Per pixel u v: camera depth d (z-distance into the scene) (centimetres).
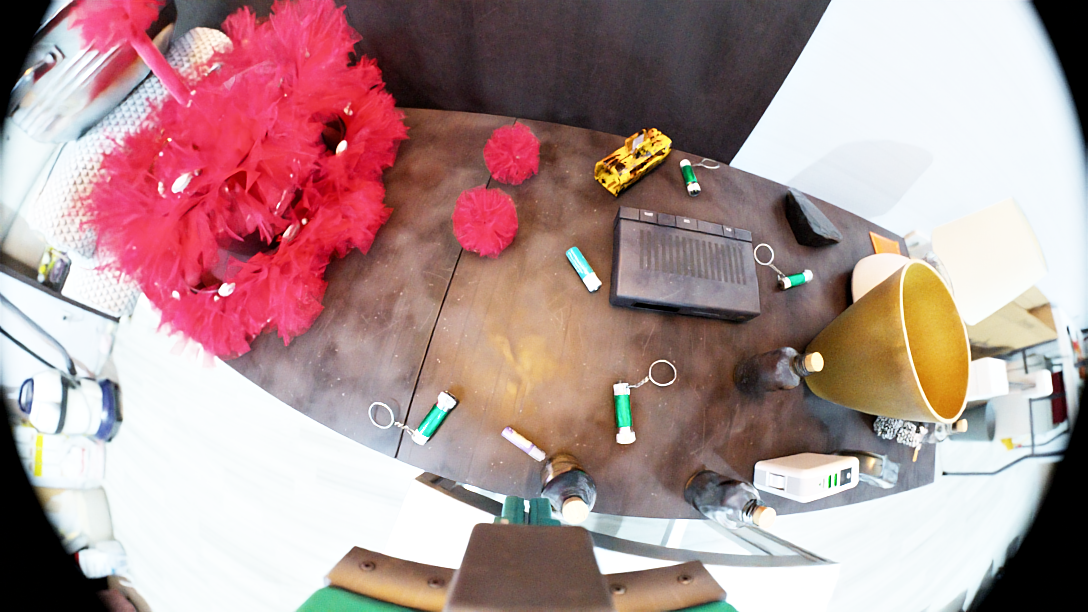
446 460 23.9
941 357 14.7
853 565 49.5
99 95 12.1
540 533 6.0
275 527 59.2
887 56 20.2
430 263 32.1
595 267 32.2
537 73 39.9
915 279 17.2
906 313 19.2
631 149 34.0
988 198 23.4
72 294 46.1
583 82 39.7
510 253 32.8
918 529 47.5
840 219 36.6
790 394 26.1
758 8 23.0
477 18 33.2
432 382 26.9
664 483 23.1
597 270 32.1
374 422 24.7
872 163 34.7
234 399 76.5
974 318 20.5
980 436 44.6
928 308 16.8
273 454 70.5
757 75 30.4
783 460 21.4
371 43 37.8
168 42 20.6
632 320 29.8
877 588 40.5
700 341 28.9
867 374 16.5
